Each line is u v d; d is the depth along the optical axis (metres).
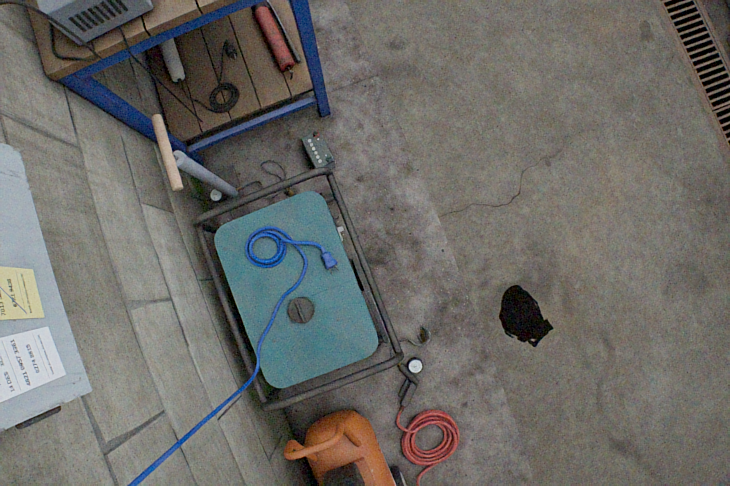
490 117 1.611
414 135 1.605
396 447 1.536
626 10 1.645
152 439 0.697
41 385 0.363
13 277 0.377
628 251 1.579
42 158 0.677
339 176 1.599
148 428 0.701
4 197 0.401
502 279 1.572
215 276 1.166
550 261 1.576
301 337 1.137
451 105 1.613
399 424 1.516
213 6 0.775
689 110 1.617
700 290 1.569
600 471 1.523
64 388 0.391
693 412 1.537
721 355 1.552
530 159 1.600
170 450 0.616
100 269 0.746
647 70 1.627
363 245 1.583
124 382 0.688
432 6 1.641
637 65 1.629
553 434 1.534
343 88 1.621
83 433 0.545
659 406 1.539
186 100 1.414
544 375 1.549
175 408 0.819
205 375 1.020
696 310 1.564
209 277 1.326
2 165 0.412
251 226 1.155
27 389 0.345
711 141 1.611
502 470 1.529
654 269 1.574
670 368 1.549
